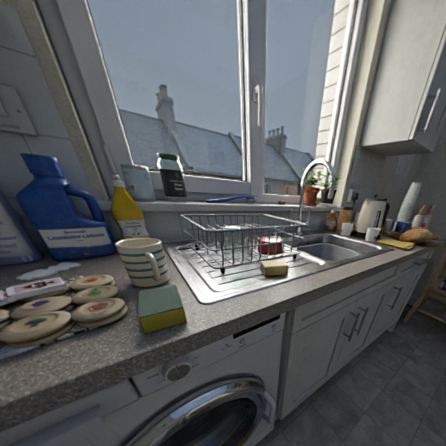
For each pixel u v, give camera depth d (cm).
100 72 51.0
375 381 122.9
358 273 58.1
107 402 31.6
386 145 110.4
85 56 48.6
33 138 45.1
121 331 28.4
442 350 153.7
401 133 98.4
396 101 96.6
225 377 50.9
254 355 53.6
